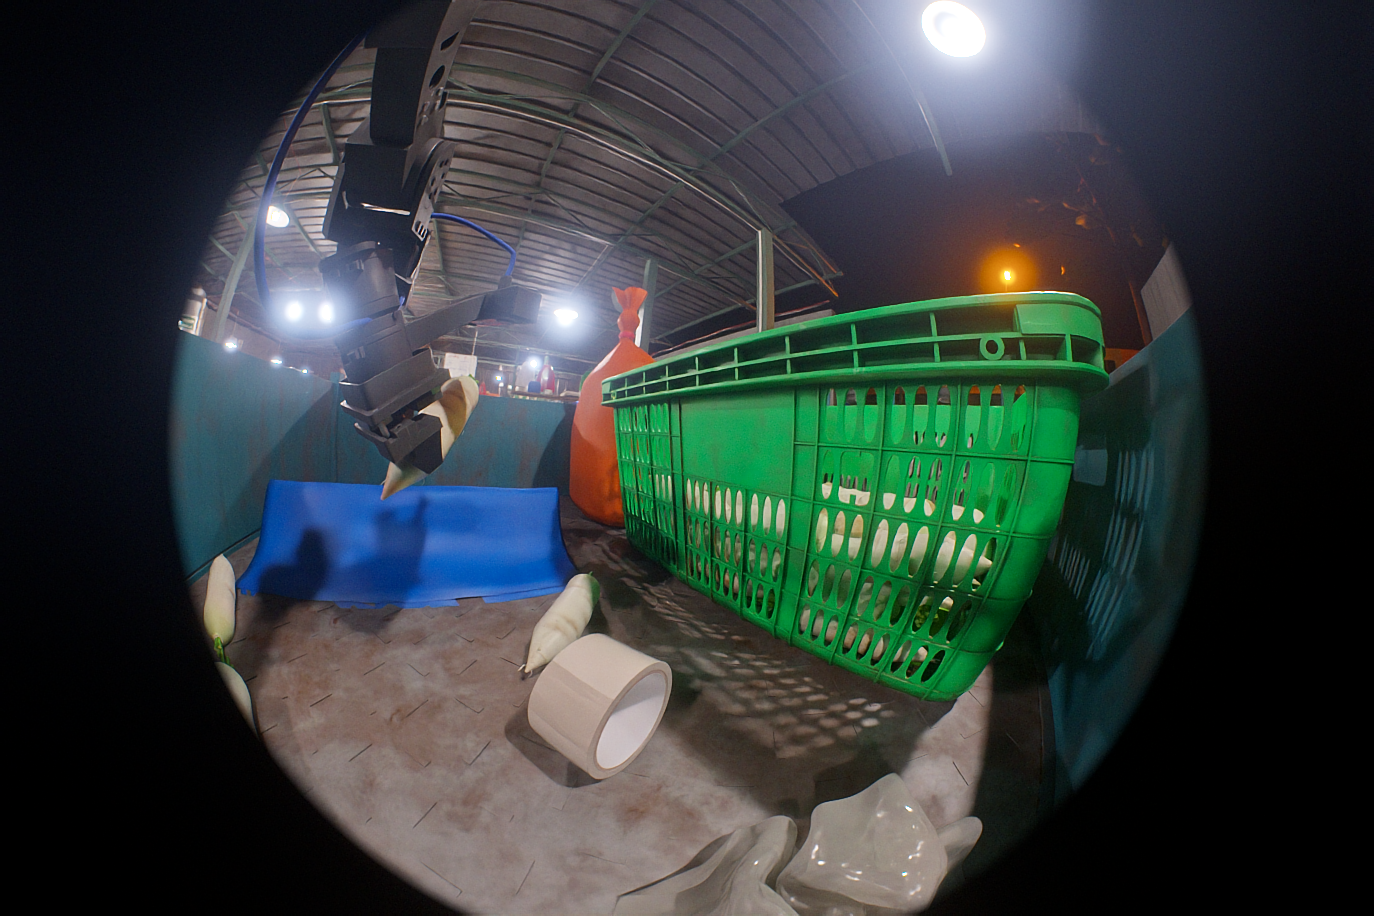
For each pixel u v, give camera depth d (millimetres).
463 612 245
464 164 1300
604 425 658
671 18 436
